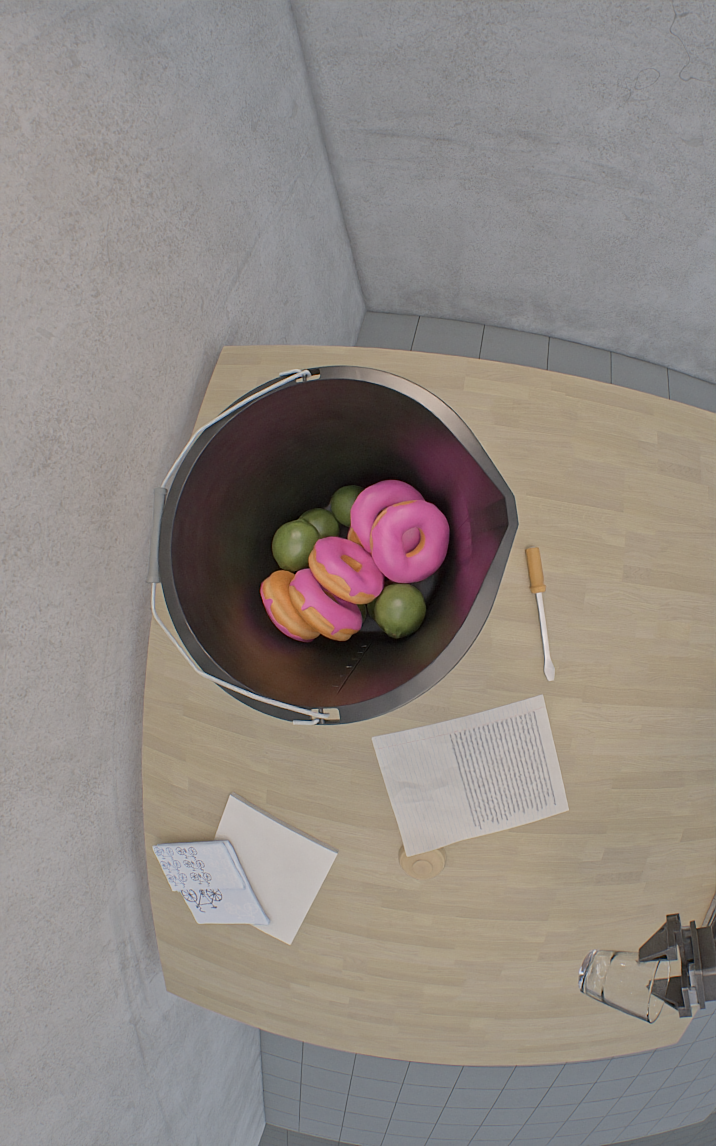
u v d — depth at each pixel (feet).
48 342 0.989
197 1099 1.424
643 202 2.474
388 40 1.414
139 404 1.621
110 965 1.219
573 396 1.987
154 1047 1.263
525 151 2.287
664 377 4.787
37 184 0.630
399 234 3.489
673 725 1.740
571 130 1.989
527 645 1.814
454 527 1.442
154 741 1.752
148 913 1.723
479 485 1.085
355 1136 2.800
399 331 4.901
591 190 2.523
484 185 2.726
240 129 1.444
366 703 0.949
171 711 1.777
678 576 1.847
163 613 1.851
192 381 1.998
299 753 1.750
